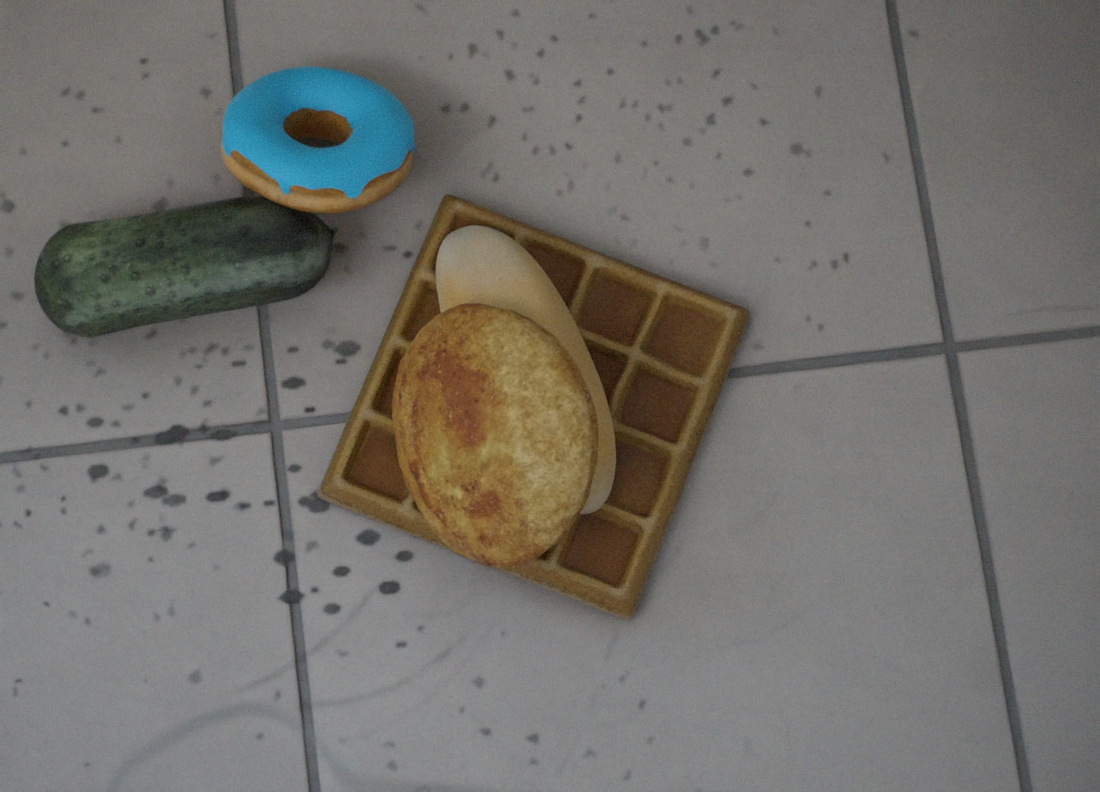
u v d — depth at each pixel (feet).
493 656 4.477
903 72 4.748
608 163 4.689
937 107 4.727
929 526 4.545
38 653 4.462
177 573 4.499
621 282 4.591
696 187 4.682
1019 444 4.584
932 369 4.612
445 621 4.489
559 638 4.486
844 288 4.643
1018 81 4.742
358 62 4.725
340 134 4.604
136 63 4.715
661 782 4.432
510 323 4.335
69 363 4.582
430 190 4.670
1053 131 4.721
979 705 4.474
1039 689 4.484
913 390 4.602
